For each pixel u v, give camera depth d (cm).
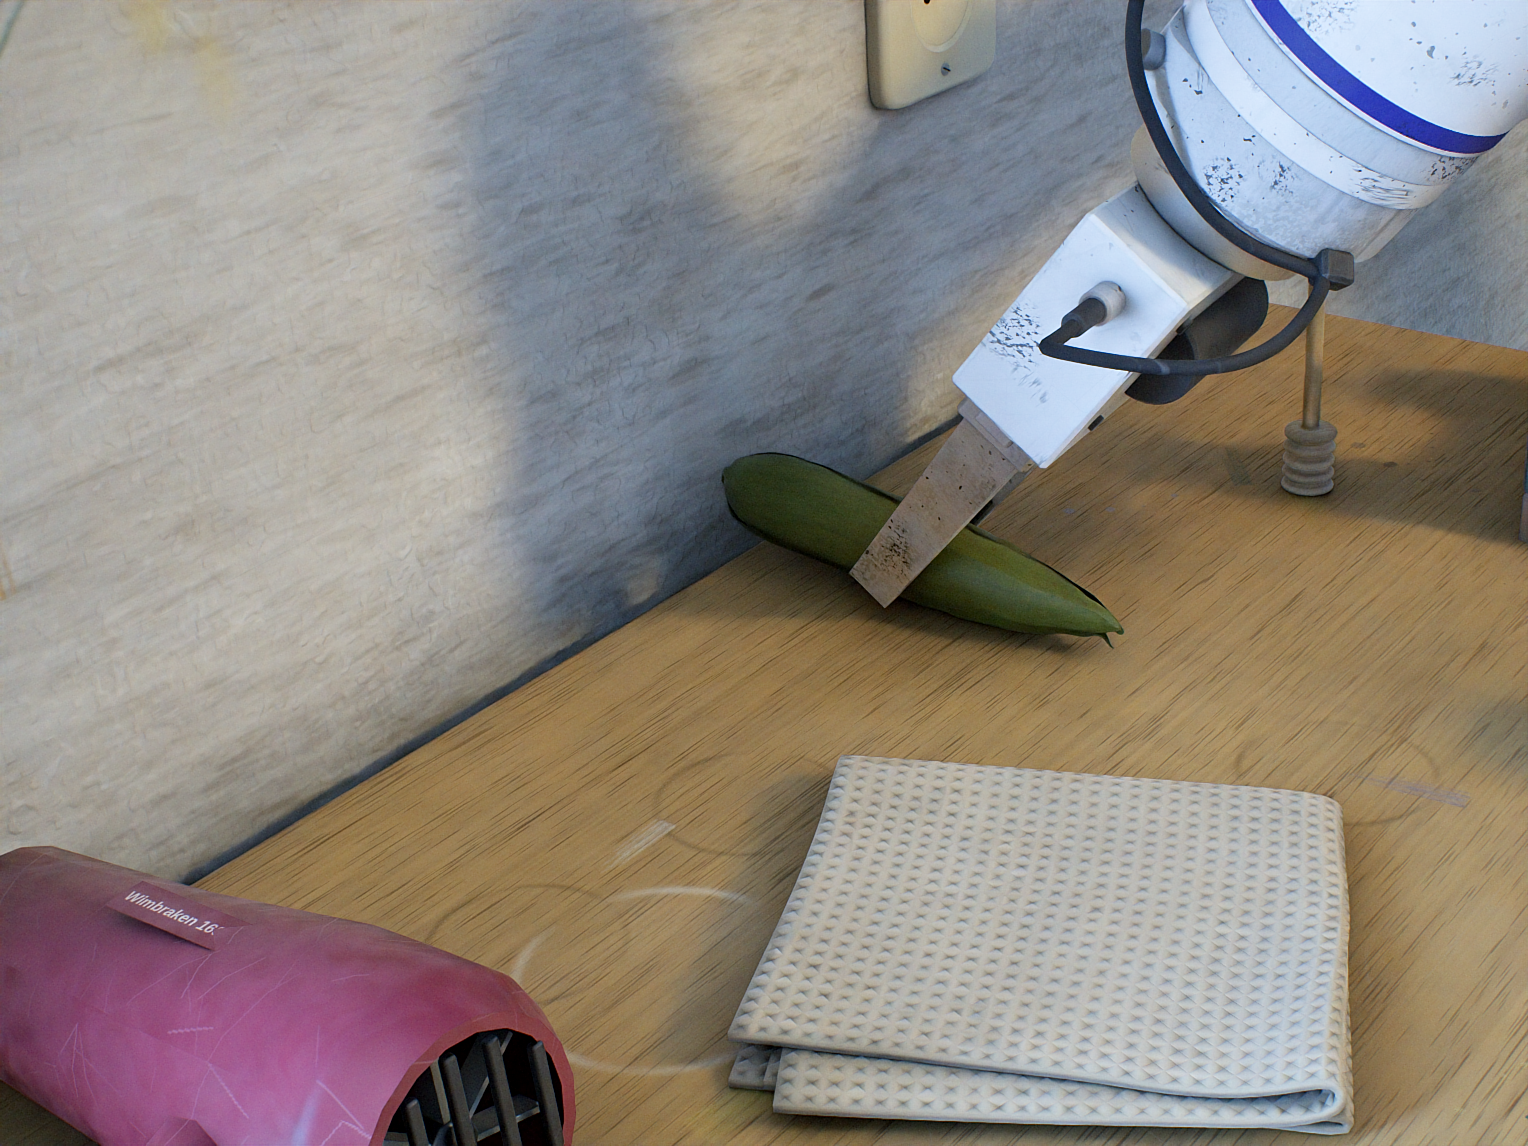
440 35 72.7
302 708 75.0
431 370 76.0
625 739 76.3
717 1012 62.8
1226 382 101.3
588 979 64.5
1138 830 67.6
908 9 90.9
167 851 71.9
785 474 85.4
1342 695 76.4
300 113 69.0
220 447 69.6
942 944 63.1
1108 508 90.3
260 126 67.9
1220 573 84.8
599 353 82.5
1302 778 71.9
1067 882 65.4
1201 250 69.0
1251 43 64.1
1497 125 64.2
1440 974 62.7
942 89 94.2
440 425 76.9
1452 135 63.7
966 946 62.9
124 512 67.4
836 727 76.2
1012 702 77.1
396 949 52.5
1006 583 79.8
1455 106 62.8
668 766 74.6
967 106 97.6
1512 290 156.1
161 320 66.7
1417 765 72.2
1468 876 66.7
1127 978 61.3
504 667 82.5
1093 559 86.4
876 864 66.7
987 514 84.1
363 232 72.1
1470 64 61.7
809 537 84.5
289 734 74.9
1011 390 71.4
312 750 75.9
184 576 69.7
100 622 67.6
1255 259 69.0
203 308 67.8
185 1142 50.5
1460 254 146.9
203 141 66.4
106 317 65.2
